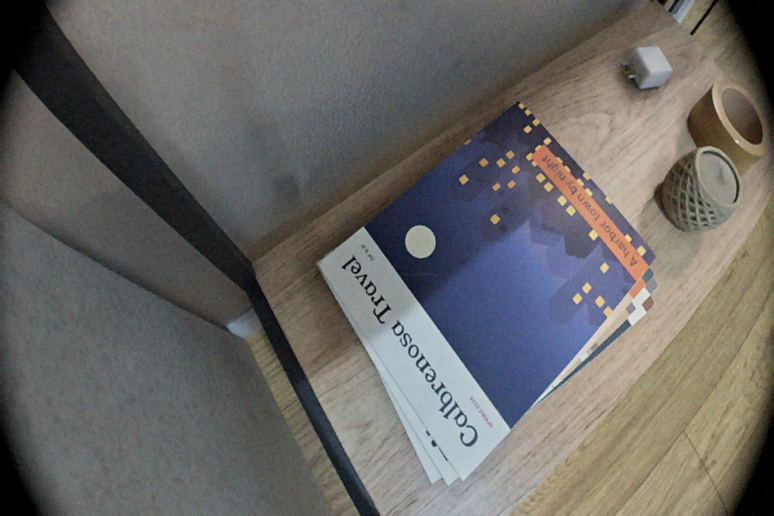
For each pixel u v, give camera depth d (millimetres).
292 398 530
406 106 376
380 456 311
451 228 352
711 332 564
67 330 176
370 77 308
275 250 364
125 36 165
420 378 311
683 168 350
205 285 390
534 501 492
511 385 310
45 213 202
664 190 380
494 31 368
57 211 207
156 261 309
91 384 174
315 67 263
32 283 163
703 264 367
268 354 547
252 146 283
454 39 338
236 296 455
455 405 305
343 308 333
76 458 138
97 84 146
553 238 351
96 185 215
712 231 379
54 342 161
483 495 302
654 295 356
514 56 435
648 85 428
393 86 337
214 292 413
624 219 358
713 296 583
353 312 327
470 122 412
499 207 359
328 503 489
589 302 332
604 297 334
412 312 328
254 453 344
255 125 269
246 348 525
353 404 323
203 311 429
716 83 385
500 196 363
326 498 491
